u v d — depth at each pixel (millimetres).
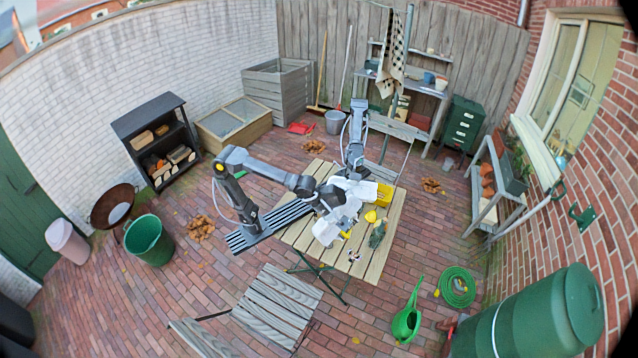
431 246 1556
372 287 1349
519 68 1448
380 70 890
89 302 1005
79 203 1368
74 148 1218
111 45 1199
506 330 419
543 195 866
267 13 2660
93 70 1150
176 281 1339
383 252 853
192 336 497
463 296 1171
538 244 766
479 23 1478
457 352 641
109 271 1282
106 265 1318
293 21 2751
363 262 824
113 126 1477
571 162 621
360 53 2570
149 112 1681
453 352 671
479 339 539
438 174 2224
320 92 3327
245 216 781
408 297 1260
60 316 775
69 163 1199
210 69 2342
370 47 2399
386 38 779
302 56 3078
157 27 1515
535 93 1258
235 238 882
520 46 1302
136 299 1159
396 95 1462
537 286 401
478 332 571
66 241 1064
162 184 2008
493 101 1879
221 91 2646
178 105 1814
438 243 1569
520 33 1218
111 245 1486
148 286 1265
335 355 1005
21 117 632
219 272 1439
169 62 1832
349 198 684
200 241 1632
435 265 1426
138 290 1220
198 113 2466
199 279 1377
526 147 1198
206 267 1459
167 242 1431
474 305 1106
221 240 1657
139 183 2025
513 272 912
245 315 824
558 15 640
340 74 2937
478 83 1892
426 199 1952
